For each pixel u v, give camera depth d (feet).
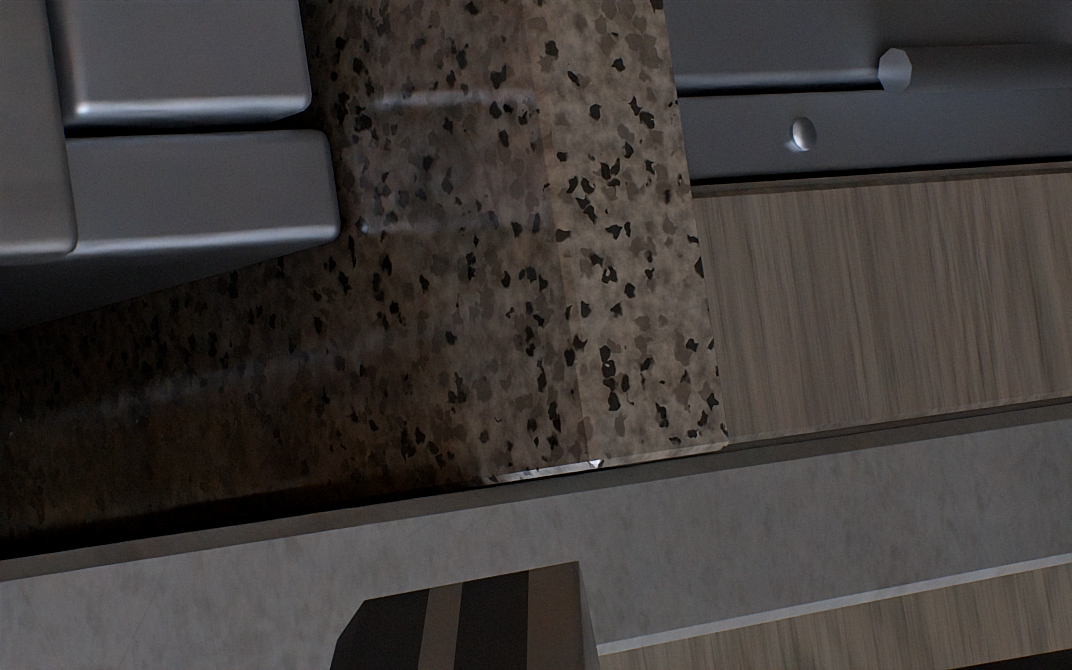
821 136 1.728
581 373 1.440
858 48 1.750
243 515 1.691
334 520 1.448
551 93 1.450
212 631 1.388
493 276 1.487
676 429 1.472
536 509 1.526
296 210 1.560
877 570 1.682
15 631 1.322
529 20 1.450
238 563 1.403
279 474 1.658
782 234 1.680
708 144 1.668
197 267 1.611
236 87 1.530
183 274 1.642
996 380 1.780
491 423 1.498
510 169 1.469
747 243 1.661
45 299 1.671
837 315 1.700
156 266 1.570
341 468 1.608
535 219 1.456
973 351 1.770
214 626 1.389
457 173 1.504
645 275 1.473
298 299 1.629
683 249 1.493
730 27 1.683
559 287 1.445
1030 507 1.773
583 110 1.462
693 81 1.662
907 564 1.698
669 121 1.499
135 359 1.773
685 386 1.480
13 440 1.902
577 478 1.557
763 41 1.699
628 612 1.556
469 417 1.512
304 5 1.601
